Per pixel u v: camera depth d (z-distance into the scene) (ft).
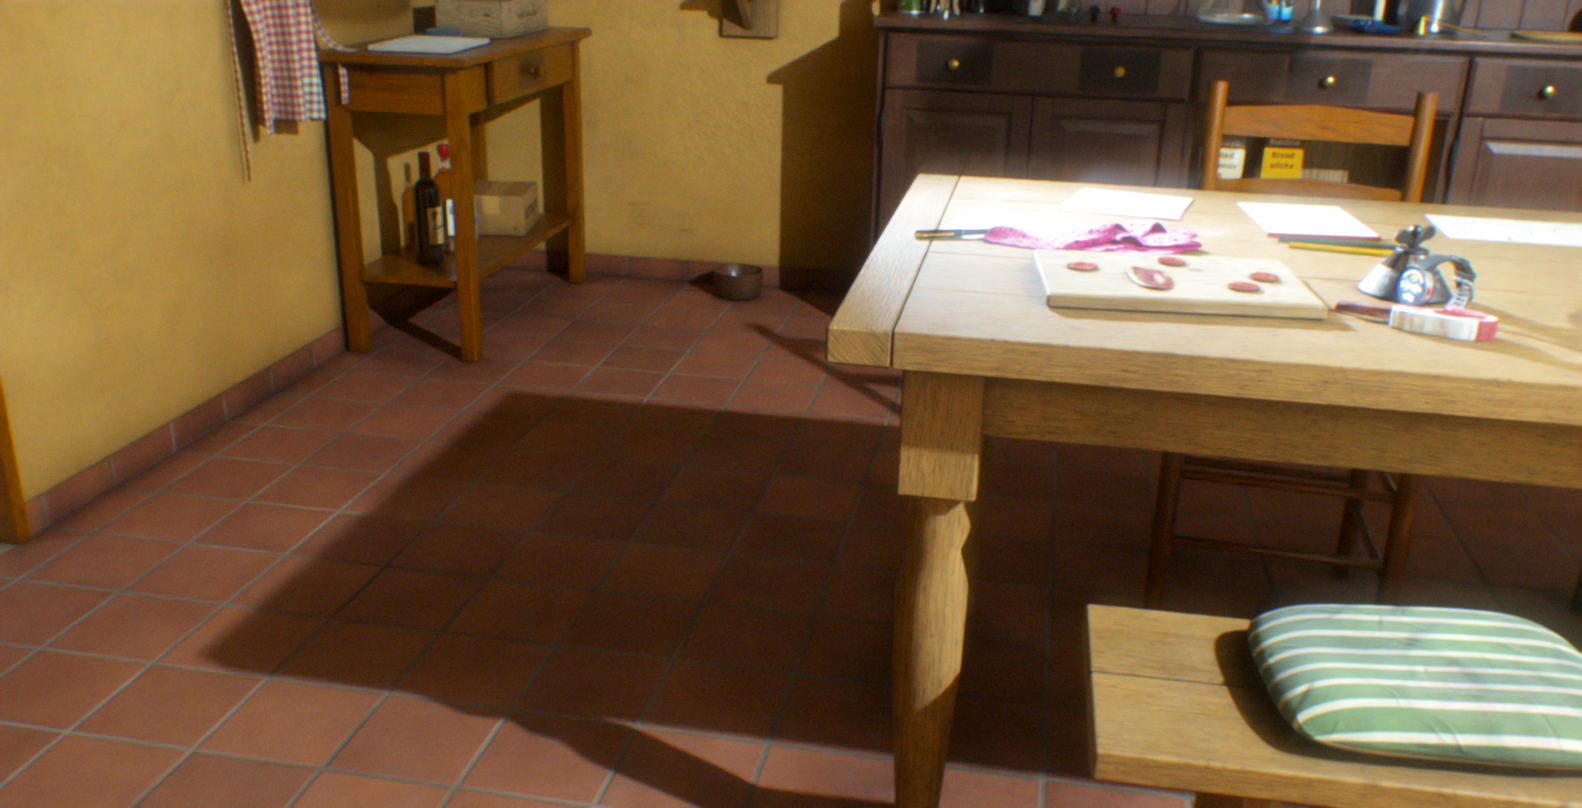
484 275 12.095
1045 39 11.734
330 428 10.381
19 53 8.074
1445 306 5.087
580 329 12.942
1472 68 11.187
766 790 6.274
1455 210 6.794
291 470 9.608
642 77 14.041
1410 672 4.196
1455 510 9.472
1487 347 4.604
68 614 7.627
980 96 11.972
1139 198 6.837
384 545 8.537
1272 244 5.980
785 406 11.095
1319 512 9.381
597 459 9.940
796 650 7.461
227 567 8.205
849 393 11.432
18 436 8.343
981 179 7.253
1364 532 7.879
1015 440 10.513
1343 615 4.509
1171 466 7.275
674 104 14.075
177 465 9.639
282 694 6.921
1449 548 8.893
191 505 9.019
